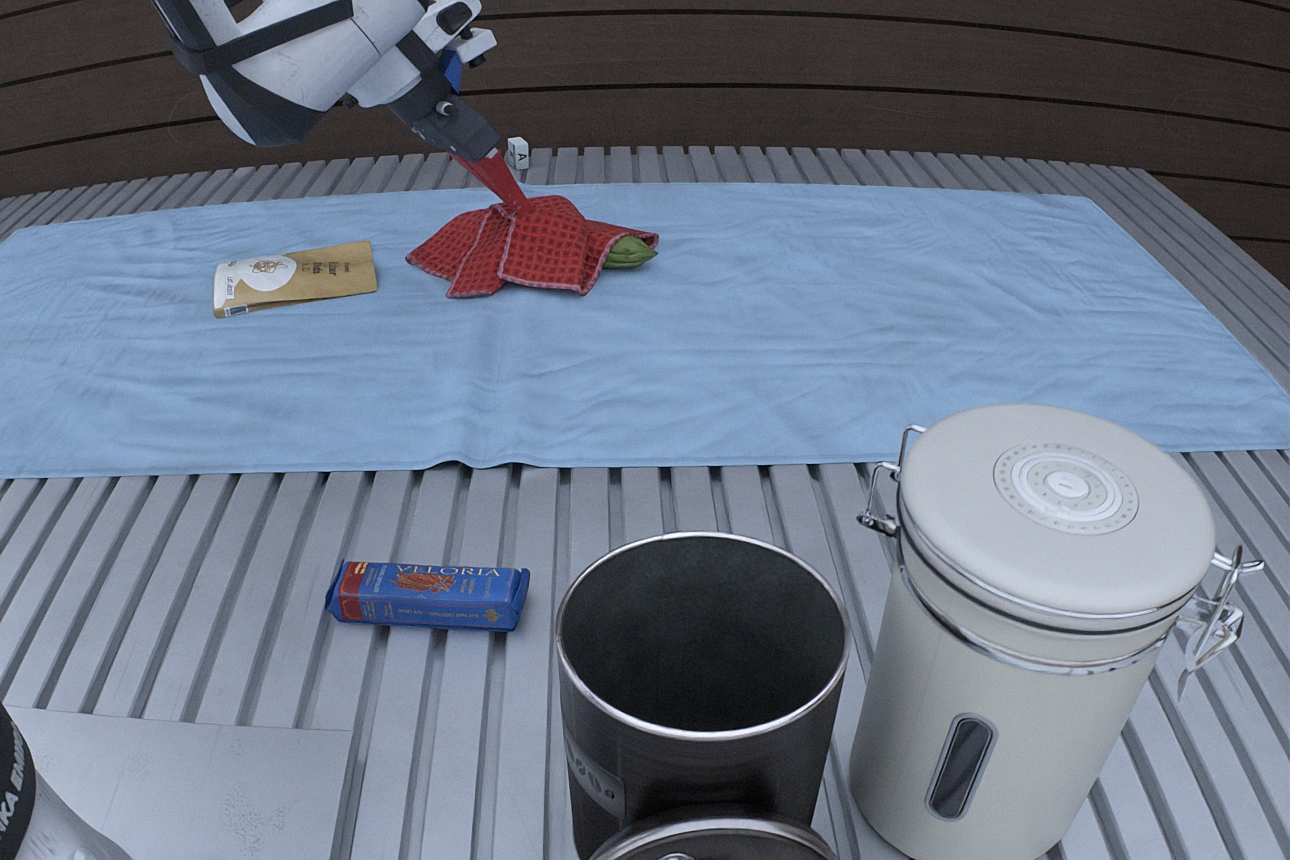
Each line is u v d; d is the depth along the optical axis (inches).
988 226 42.28
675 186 45.26
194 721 19.94
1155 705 19.75
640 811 14.21
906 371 31.53
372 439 28.19
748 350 32.50
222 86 23.73
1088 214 44.41
